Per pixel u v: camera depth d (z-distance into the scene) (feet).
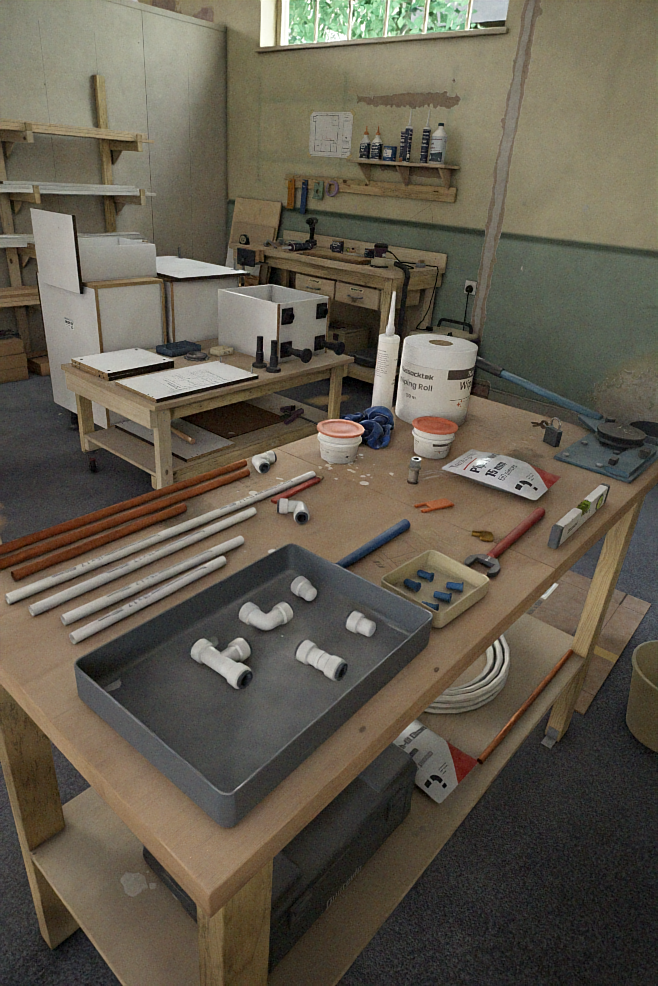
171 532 3.323
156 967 3.239
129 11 14.776
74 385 9.734
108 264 10.341
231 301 10.900
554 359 13.605
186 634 2.655
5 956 4.154
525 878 4.856
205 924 2.175
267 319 10.455
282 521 3.582
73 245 9.750
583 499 4.099
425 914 4.569
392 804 3.676
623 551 5.165
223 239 18.997
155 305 10.895
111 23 14.573
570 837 5.190
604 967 4.335
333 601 2.928
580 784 5.660
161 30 15.481
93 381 9.300
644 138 11.332
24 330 15.369
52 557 3.032
